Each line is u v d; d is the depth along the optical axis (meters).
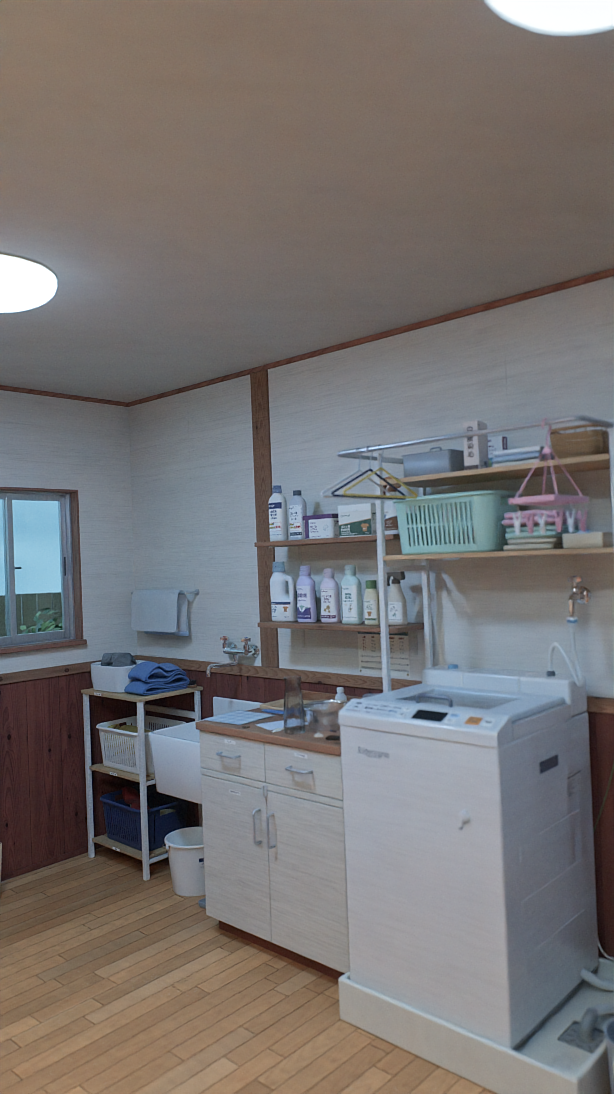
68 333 3.091
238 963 2.954
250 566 3.810
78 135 1.675
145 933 3.223
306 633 3.570
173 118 1.625
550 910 2.381
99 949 3.103
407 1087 2.230
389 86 1.544
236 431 3.860
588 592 2.680
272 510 3.479
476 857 2.243
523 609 2.850
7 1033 2.565
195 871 3.547
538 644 2.813
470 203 2.076
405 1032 2.390
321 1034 2.494
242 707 3.821
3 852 3.831
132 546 4.449
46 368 3.619
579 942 2.517
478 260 2.485
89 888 3.695
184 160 1.797
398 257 2.434
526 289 2.780
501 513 2.638
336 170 1.871
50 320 2.920
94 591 4.260
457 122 1.682
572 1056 2.205
